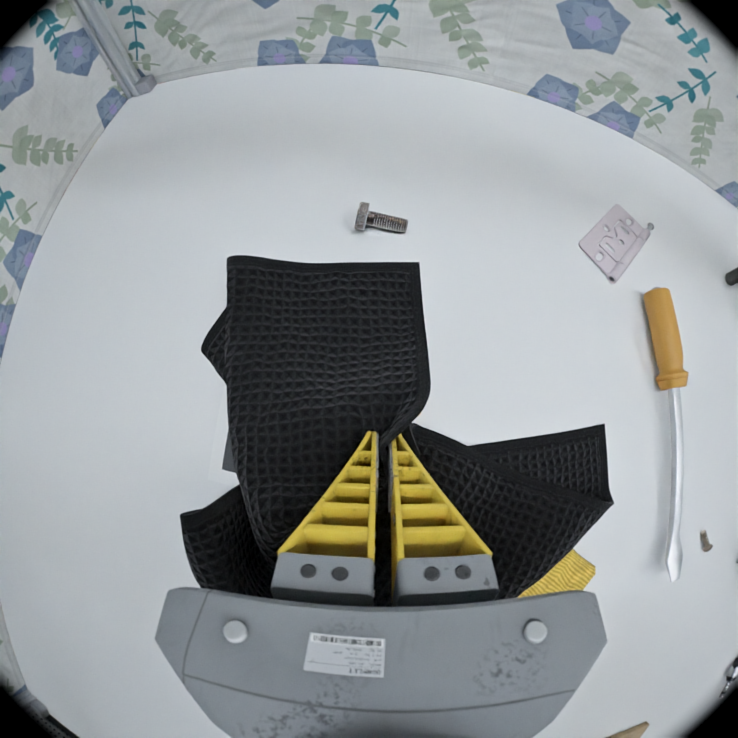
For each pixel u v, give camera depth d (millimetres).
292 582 79
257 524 139
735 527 158
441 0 160
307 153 220
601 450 176
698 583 152
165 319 197
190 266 203
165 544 170
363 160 217
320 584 79
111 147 235
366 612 66
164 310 198
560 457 176
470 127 225
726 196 220
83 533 169
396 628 62
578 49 164
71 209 221
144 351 193
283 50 230
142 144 232
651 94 169
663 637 144
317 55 236
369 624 63
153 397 187
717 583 149
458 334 192
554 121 230
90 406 186
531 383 186
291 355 178
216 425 184
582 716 134
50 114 163
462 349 191
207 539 127
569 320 193
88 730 118
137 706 138
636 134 223
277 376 172
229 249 205
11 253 185
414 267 198
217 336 188
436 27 189
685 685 124
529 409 184
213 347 185
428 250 202
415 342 183
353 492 120
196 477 178
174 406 186
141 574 165
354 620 64
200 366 191
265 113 231
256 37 212
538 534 151
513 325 193
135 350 193
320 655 55
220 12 175
